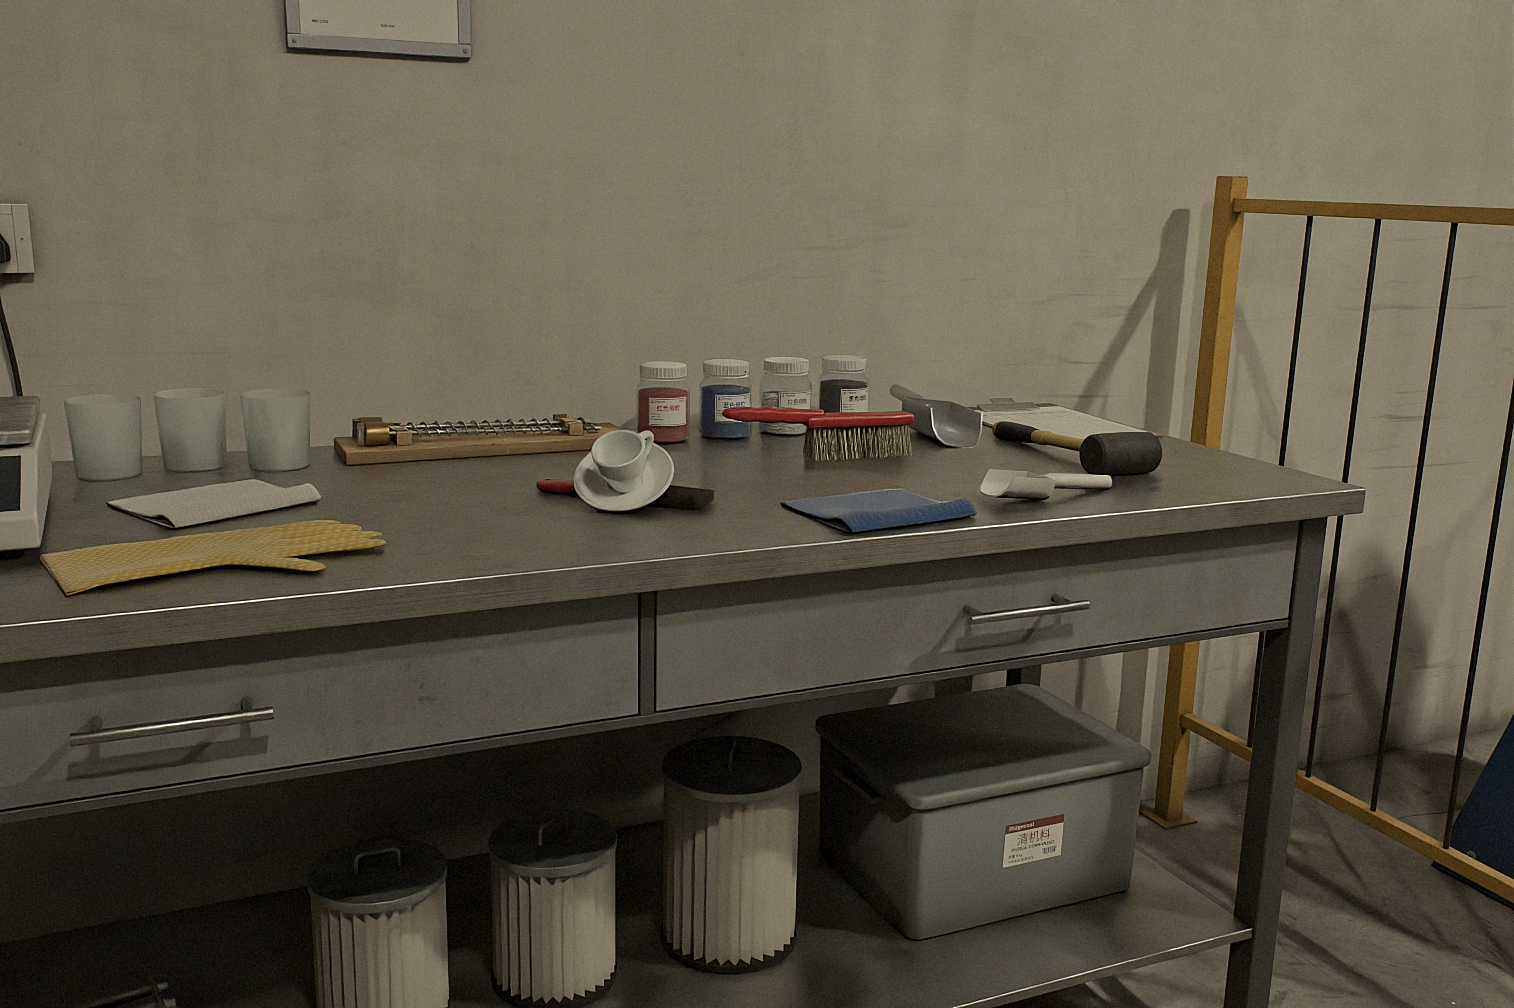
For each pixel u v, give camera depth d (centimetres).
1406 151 273.8
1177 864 257.5
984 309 240.5
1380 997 217.3
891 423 194.6
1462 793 290.9
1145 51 242.7
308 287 192.8
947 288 236.4
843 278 227.6
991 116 232.6
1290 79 257.6
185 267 185.7
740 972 183.4
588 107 203.6
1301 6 254.8
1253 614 184.3
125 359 185.1
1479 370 296.7
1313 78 259.8
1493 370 298.6
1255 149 257.8
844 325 229.6
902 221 229.9
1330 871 256.4
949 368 240.2
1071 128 239.8
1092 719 214.0
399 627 135.4
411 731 138.3
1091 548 170.1
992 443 207.2
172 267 185.0
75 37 174.5
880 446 194.6
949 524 158.7
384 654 135.4
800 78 216.6
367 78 190.0
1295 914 241.1
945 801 187.2
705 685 151.4
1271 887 197.3
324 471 177.6
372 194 193.6
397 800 215.2
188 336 187.7
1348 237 272.5
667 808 185.7
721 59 210.5
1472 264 288.6
